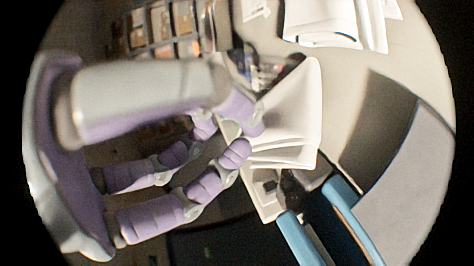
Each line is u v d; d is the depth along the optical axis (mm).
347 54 120
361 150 136
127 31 1439
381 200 71
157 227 59
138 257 1076
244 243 1563
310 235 123
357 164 144
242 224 1832
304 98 136
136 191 2178
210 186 95
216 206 2032
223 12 401
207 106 58
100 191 57
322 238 170
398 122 75
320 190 180
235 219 1871
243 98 72
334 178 169
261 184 411
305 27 94
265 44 301
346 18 55
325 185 168
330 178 174
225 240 1618
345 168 169
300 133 124
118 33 1326
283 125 154
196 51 840
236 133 652
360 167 139
